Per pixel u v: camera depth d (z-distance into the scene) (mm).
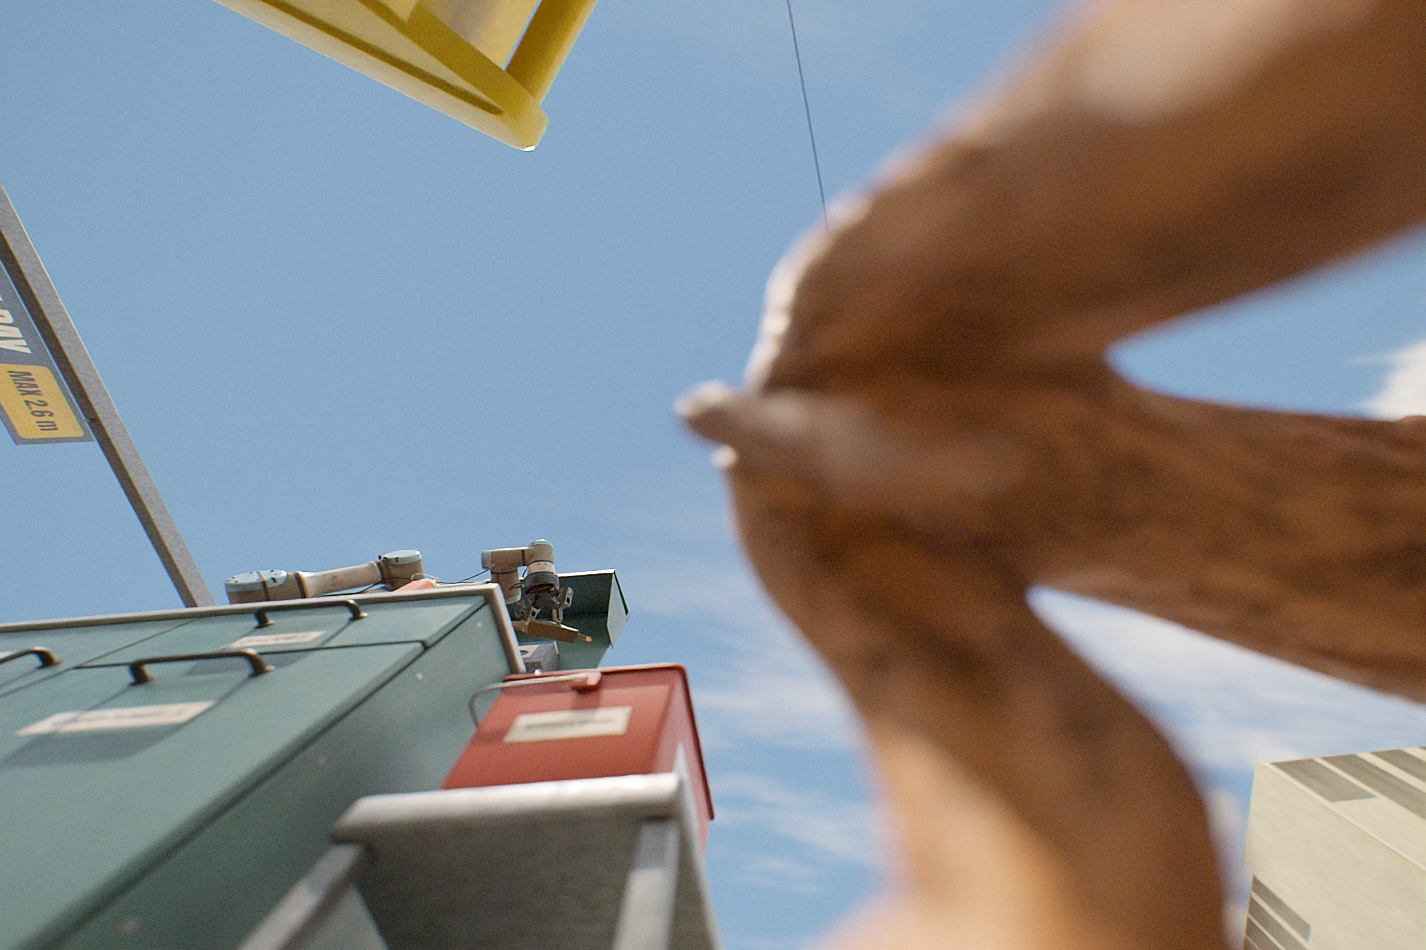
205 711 496
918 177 111
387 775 534
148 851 328
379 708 536
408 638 636
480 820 365
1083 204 83
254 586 926
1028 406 190
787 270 184
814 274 159
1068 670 132
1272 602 223
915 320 148
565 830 367
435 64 744
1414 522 200
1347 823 7713
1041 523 202
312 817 442
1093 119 72
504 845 370
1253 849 9523
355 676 545
